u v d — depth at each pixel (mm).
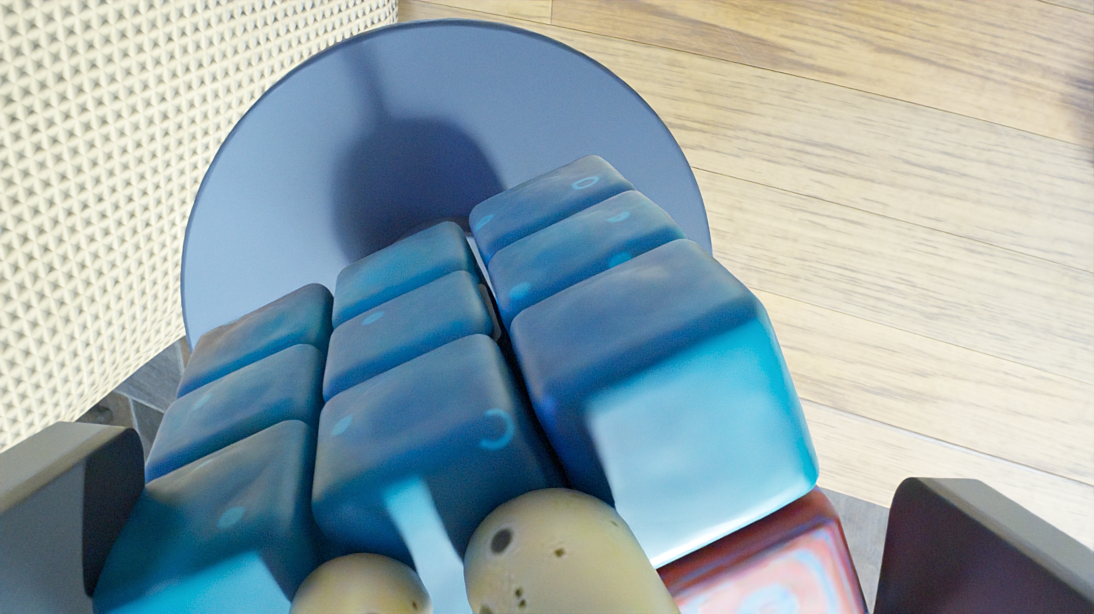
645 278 80
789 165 340
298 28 289
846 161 330
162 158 252
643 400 72
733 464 75
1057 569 62
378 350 91
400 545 72
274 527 70
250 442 84
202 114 260
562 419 71
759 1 317
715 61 333
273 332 110
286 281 177
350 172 173
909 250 335
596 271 90
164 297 275
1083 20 275
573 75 175
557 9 348
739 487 76
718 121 343
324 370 101
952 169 315
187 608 70
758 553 79
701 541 77
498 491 72
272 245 174
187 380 108
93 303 243
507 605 63
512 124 175
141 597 70
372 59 167
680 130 351
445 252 111
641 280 80
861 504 1503
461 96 172
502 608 63
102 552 74
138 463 83
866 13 304
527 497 70
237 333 113
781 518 80
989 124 303
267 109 166
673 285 78
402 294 107
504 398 74
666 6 331
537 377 74
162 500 79
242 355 108
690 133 350
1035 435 347
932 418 362
